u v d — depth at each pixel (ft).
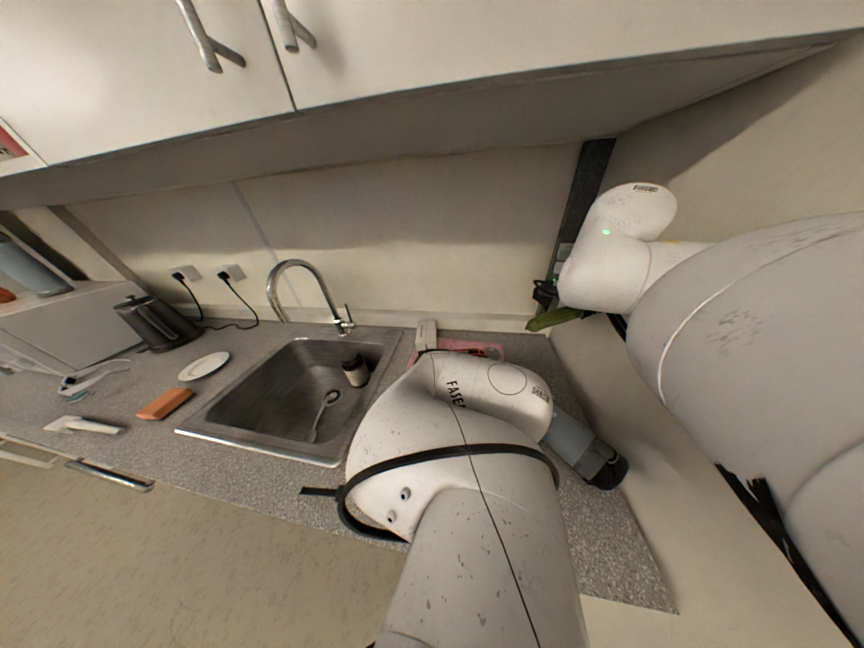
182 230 2.490
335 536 2.923
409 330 2.623
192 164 1.214
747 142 0.668
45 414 1.771
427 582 0.226
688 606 0.775
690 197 0.855
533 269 2.088
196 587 2.540
